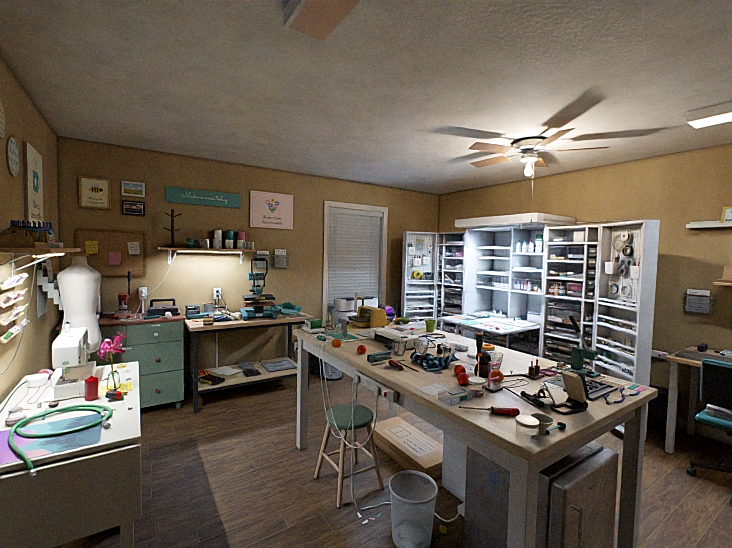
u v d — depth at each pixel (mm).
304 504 2063
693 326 3022
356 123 2570
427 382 1612
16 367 1941
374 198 4850
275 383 3938
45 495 1228
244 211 3903
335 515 1982
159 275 3487
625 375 2805
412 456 2375
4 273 1775
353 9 1274
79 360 1746
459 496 2135
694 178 3009
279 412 3232
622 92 2000
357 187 4690
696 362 2535
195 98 2204
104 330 2887
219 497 2105
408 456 2387
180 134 2904
